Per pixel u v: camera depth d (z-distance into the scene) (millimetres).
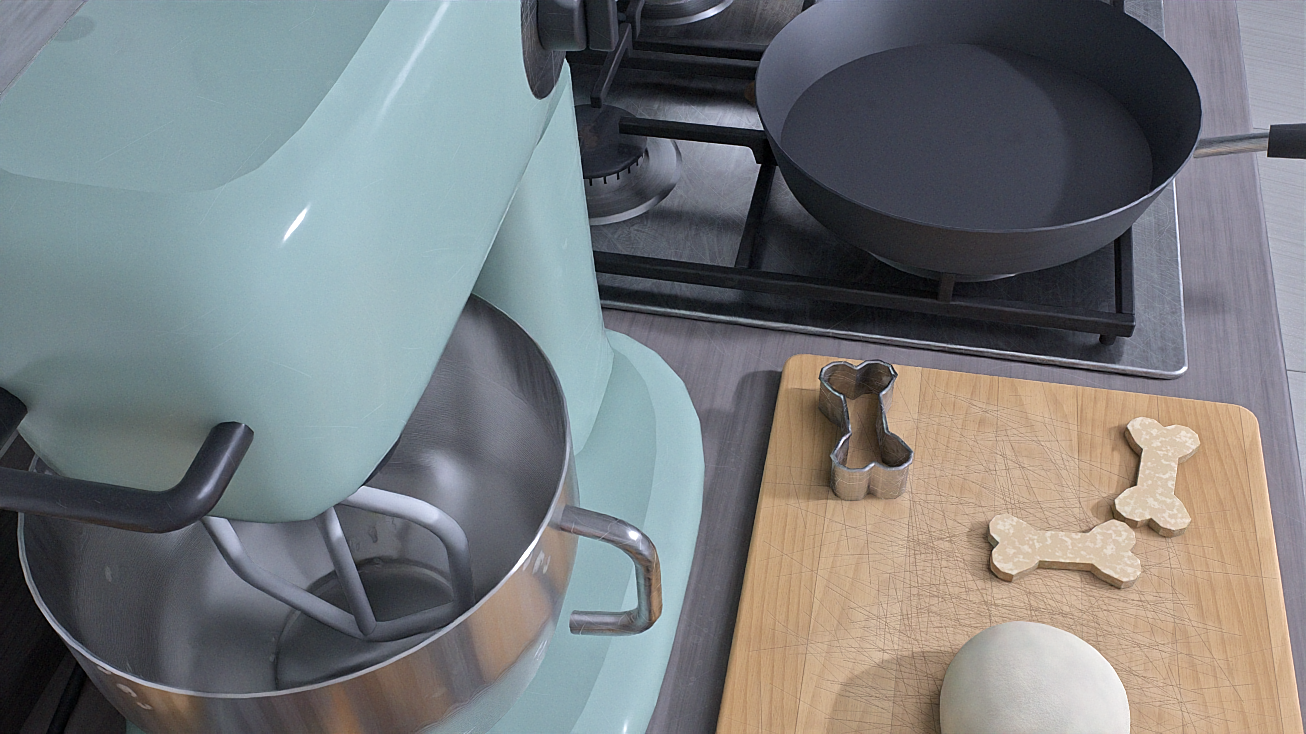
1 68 569
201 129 349
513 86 465
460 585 514
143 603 542
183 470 372
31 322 338
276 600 590
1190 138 737
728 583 655
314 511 392
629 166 843
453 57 407
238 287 328
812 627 615
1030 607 618
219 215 329
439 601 600
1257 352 746
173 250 326
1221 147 731
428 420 596
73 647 425
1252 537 639
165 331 330
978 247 697
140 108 356
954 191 771
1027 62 856
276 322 337
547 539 454
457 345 560
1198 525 645
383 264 373
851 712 585
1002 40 866
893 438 659
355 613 552
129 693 426
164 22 385
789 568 638
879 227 710
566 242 600
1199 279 788
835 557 641
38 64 373
